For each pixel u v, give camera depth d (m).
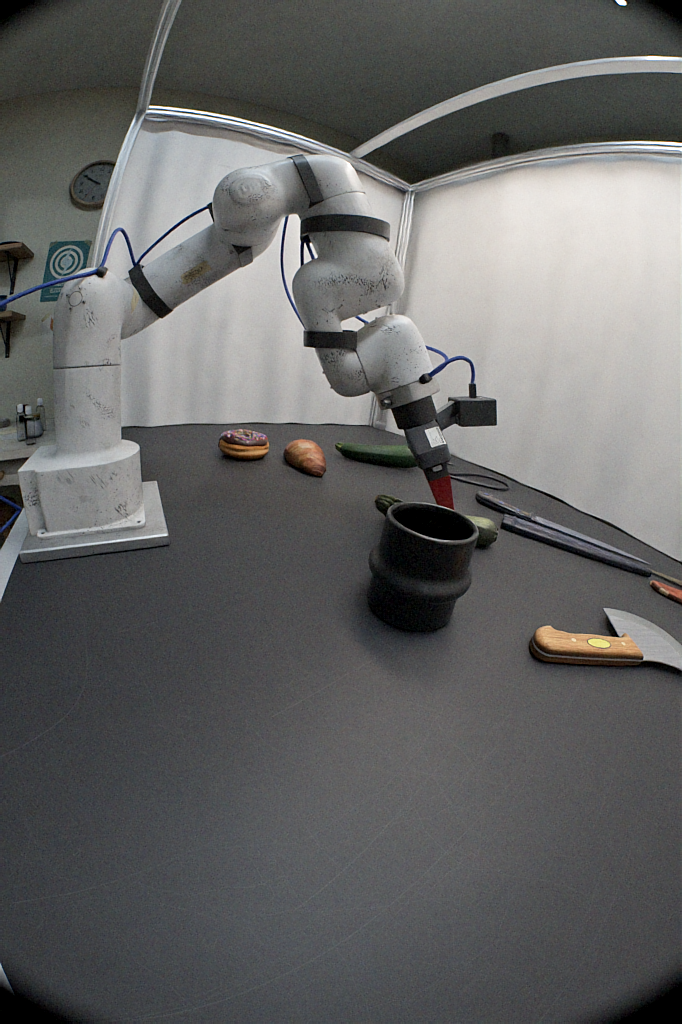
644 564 0.445
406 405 0.378
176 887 0.071
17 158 0.460
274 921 0.066
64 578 0.249
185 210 0.635
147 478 0.501
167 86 0.615
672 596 0.337
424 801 0.135
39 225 0.752
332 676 0.220
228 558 0.337
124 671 0.184
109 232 0.553
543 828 0.109
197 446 0.707
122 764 0.124
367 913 0.074
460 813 0.127
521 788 0.138
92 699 0.155
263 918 0.066
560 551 0.457
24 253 0.737
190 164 0.562
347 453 0.748
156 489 0.432
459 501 0.602
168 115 0.413
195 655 0.214
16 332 0.928
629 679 0.214
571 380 0.662
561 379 0.679
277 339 0.948
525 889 0.075
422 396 0.361
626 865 0.065
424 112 0.454
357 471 0.682
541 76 0.203
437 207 0.846
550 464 0.748
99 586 0.254
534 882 0.078
